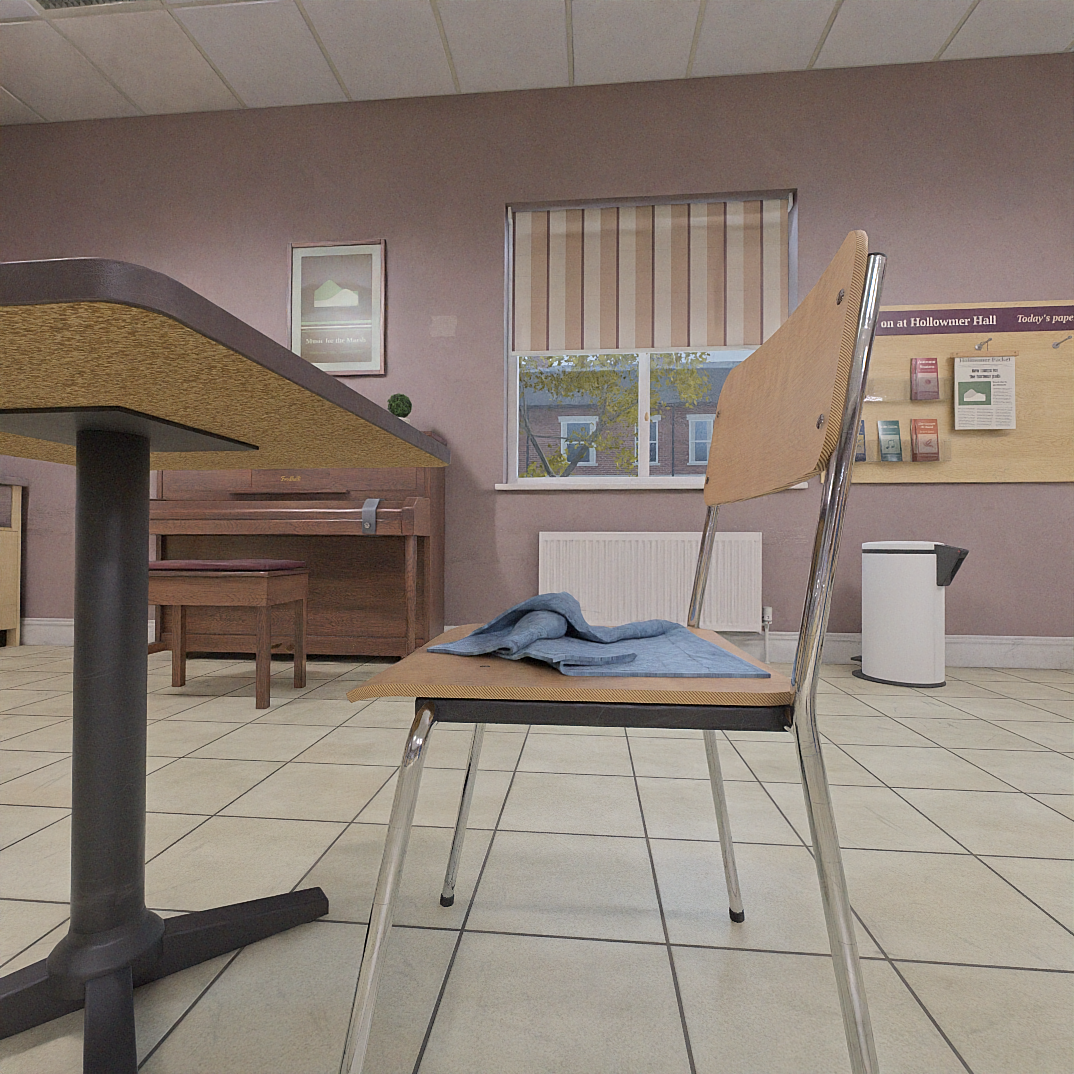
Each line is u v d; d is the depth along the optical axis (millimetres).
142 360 447
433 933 833
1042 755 1571
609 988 731
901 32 2661
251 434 741
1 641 3146
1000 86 2795
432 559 2745
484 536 3009
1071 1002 712
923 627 2334
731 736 1715
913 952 799
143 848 731
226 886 945
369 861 1023
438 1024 674
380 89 3009
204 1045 644
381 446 824
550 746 1620
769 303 2916
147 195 3205
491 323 3017
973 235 2800
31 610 3246
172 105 3127
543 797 1289
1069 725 1842
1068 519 2748
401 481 2719
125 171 3218
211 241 3167
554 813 1212
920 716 1932
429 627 2701
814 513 2856
